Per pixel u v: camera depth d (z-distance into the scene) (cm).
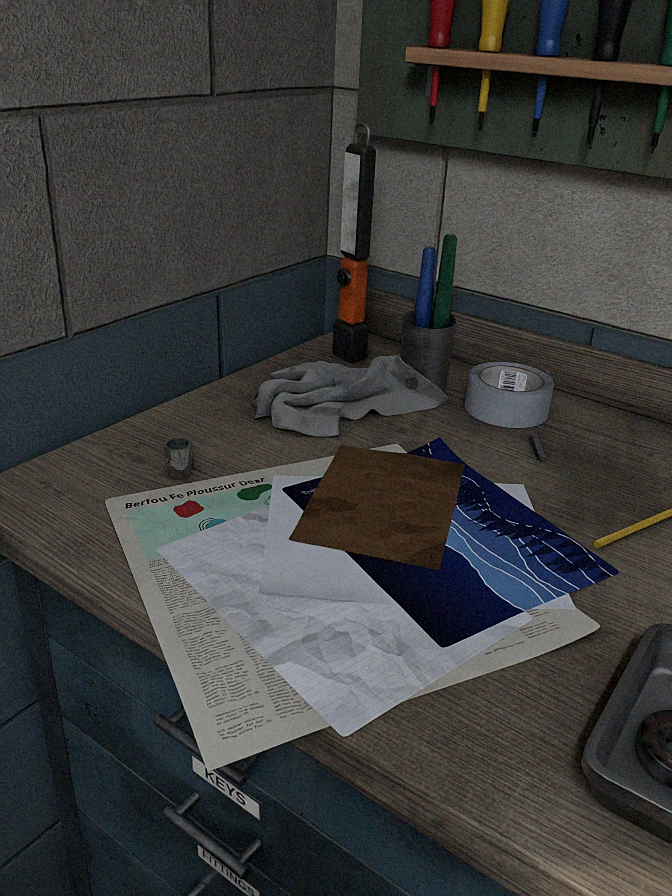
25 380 91.7
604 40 86.3
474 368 106.4
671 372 101.9
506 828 51.5
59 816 122.0
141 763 89.2
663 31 86.8
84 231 91.6
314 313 132.7
